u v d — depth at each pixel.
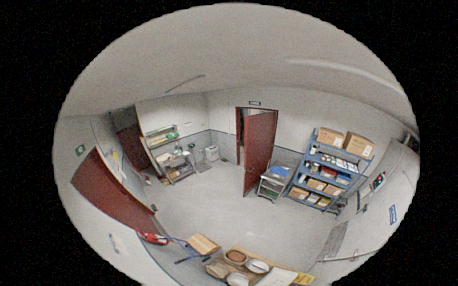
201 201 2.332
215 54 0.359
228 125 2.994
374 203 0.554
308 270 0.491
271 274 0.466
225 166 3.615
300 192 2.028
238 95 2.275
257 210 2.101
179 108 2.515
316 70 0.428
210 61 0.466
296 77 0.769
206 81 1.186
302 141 1.929
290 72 0.640
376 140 0.833
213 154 3.696
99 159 0.757
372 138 0.890
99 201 0.413
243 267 0.806
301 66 0.438
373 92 0.265
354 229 0.599
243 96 2.215
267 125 1.869
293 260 0.848
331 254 0.520
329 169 1.542
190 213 1.990
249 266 0.664
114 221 0.379
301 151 2.041
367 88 0.278
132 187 1.607
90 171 0.486
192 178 3.071
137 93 0.856
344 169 1.209
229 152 3.572
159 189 2.560
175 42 0.155
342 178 1.290
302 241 1.219
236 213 2.050
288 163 2.296
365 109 0.793
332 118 1.325
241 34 0.161
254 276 0.632
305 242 1.177
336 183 1.376
